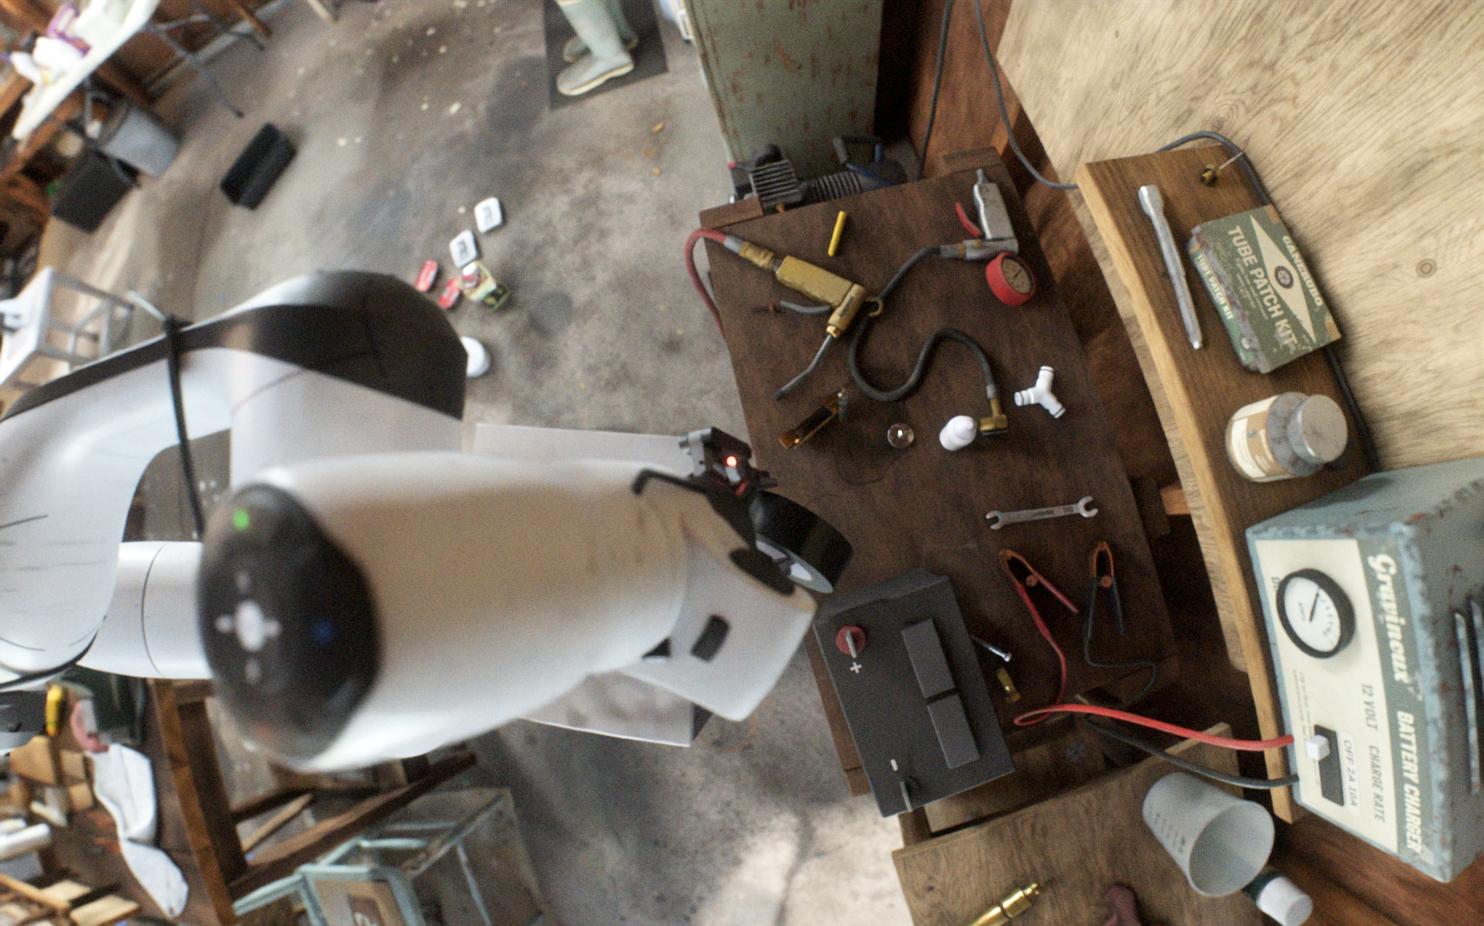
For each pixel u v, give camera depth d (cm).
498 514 13.2
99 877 39.5
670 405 147.8
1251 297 31.5
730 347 67.7
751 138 131.7
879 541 63.1
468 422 146.3
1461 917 27.7
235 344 14.5
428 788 104.7
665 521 20.5
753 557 23.4
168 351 13.9
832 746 129.8
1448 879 14.6
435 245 158.5
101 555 14.3
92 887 38.5
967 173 73.3
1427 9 18.7
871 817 125.8
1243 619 30.8
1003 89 91.2
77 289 125.9
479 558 11.9
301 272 157.2
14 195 138.5
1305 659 25.6
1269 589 28.4
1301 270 32.0
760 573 22.5
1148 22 41.1
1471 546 18.0
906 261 70.3
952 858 53.4
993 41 88.0
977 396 66.7
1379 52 22.7
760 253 67.8
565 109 169.5
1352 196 28.6
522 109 169.9
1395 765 18.8
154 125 157.4
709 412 147.5
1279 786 26.4
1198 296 34.4
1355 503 25.3
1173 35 39.0
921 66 126.0
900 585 54.2
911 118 147.1
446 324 20.1
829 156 148.0
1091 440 65.7
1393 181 25.2
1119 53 46.7
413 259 157.6
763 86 115.3
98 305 141.4
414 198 162.7
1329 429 25.9
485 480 13.8
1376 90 24.0
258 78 181.7
